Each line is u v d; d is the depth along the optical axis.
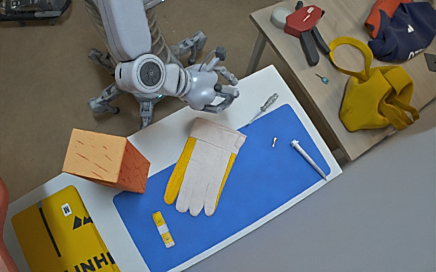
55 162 1.515
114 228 0.701
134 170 0.596
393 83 0.740
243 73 1.719
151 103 1.372
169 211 0.719
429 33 0.916
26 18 1.611
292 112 0.807
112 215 0.709
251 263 0.443
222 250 0.702
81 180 0.726
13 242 0.666
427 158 0.378
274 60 1.757
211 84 0.560
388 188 0.381
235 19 1.823
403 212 0.269
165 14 1.805
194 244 0.701
